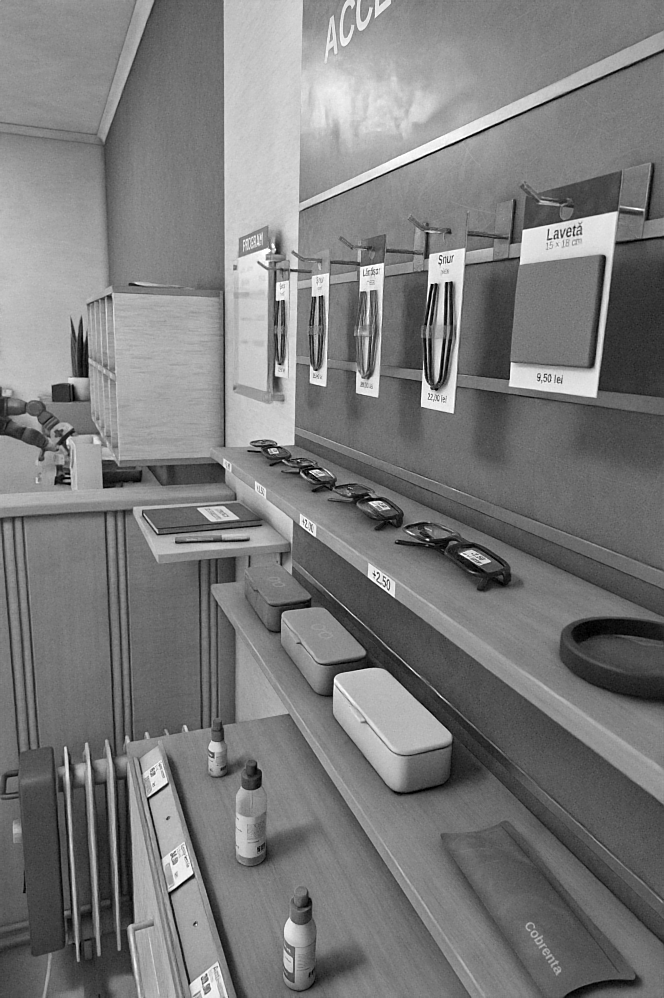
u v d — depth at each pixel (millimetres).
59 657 1636
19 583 1567
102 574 1630
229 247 1626
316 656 843
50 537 1568
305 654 876
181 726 1791
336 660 837
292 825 1031
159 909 899
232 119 1539
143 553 1655
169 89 2192
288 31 1185
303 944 758
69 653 1642
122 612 1668
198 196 1898
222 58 1588
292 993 770
